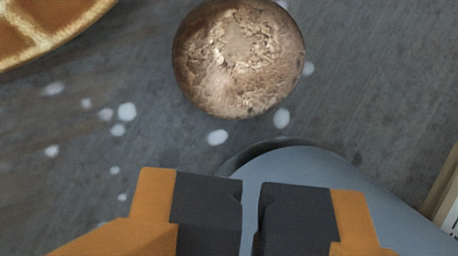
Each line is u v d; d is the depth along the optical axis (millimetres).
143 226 93
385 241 230
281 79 276
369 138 344
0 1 230
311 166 284
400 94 342
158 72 298
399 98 343
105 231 90
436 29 339
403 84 341
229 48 271
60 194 299
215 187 104
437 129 356
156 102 302
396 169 354
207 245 96
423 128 353
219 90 272
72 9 240
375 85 336
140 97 299
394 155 352
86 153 298
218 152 318
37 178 291
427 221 252
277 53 273
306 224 98
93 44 286
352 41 325
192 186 104
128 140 302
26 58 238
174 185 107
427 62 342
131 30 289
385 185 355
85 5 240
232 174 298
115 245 87
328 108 331
